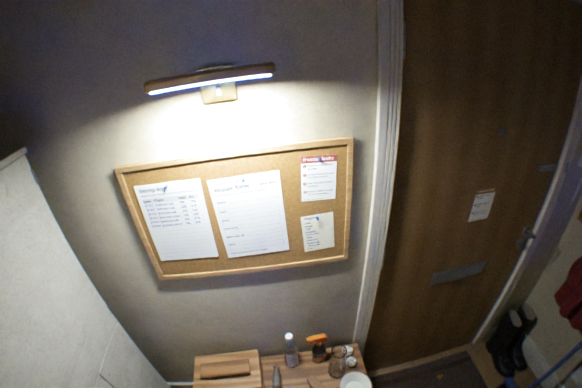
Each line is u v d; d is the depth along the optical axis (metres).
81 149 0.725
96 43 0.591
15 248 0.553
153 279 0.998
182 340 1.212
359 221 0.941
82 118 0.682
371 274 1.057
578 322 0.917
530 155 0.873
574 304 0.932
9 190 0.555
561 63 0.694
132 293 1.031
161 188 0.801
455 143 0.824
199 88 0.685
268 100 0.719
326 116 0.753
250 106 0.722
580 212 1.019
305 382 1.150
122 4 0.555
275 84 0.699
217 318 1.138
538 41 0.658
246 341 1.243
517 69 0.706
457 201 0.943
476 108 0.768
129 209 0.822
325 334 1.152
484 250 1.102
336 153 0.799
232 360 1.127
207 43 0.631
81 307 0.780
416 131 0.794
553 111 0.786
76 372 0.670
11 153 0.573
